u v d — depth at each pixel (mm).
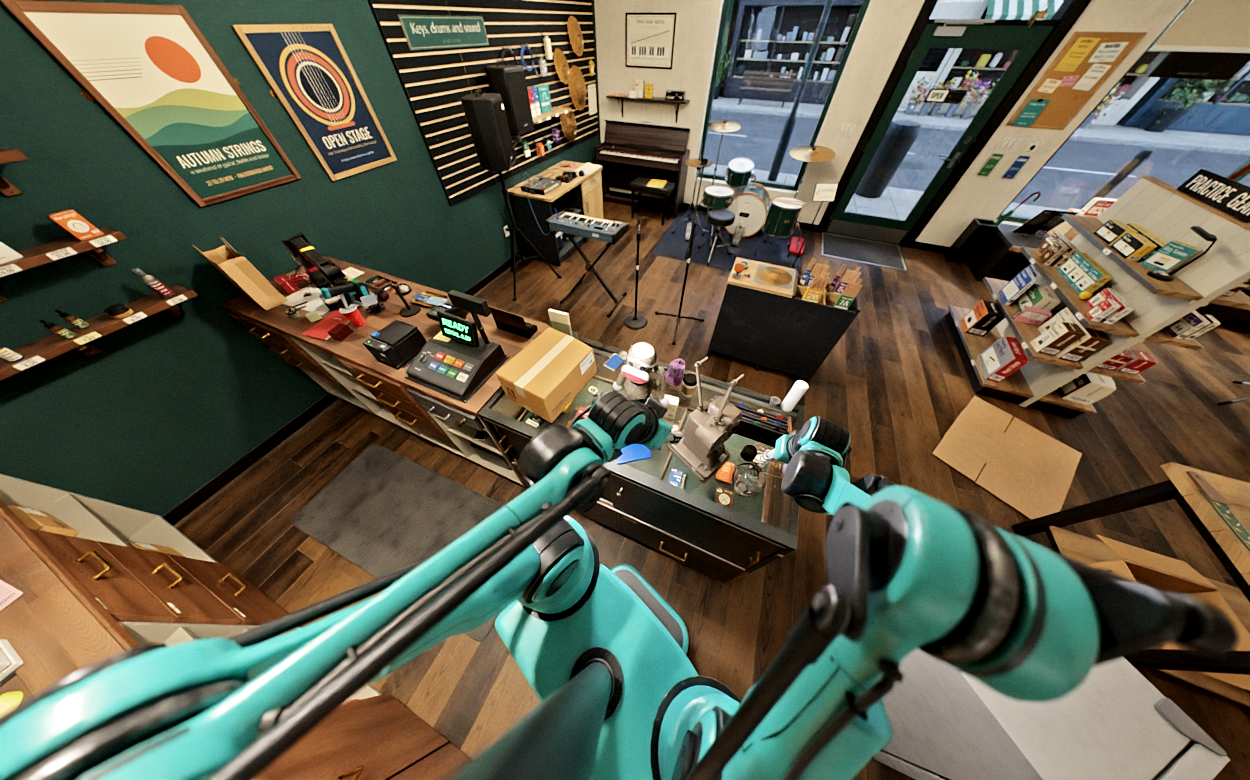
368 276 1996
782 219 3694
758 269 2355
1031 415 2451
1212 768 752
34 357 1264
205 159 1592
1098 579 187
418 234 2718
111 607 969
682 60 3884
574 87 3888
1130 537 1871
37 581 952
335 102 1971
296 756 834
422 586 258
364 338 1609
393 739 1093
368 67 2073
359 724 1072
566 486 348
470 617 345
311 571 1733
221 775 148
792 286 2213
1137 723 800
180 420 1790
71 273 1370
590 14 3807
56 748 157
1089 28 2705
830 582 219
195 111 1523
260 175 1777
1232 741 1340
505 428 1303
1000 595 174
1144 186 2156
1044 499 2011
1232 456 2227
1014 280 2624
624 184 5174
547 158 3888
